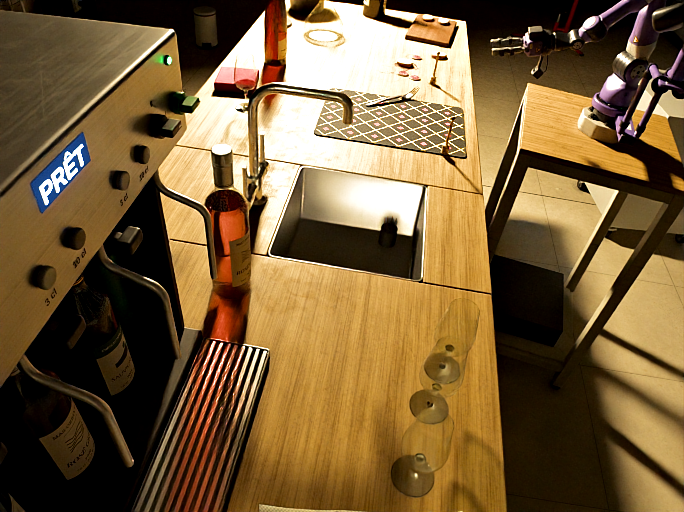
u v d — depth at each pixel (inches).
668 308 94.33
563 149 56.89
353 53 72.55
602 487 68.13
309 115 58.41
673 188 53.35
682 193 53.33
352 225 55.05
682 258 105.53
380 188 51.37
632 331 89.37
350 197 52.66
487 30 195.92
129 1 186.62
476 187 50.95
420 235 47.65
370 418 31.75
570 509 65.64
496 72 166.61
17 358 13.99
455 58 74.71
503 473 29.84
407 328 37.20
